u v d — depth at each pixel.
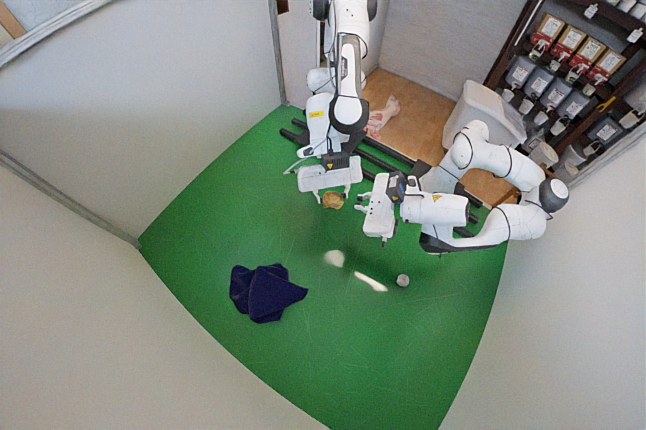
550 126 1.974
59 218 0.445
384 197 0.607
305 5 1.312
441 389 0.612
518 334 0.517
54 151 0.442
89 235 0.555
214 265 0.862
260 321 0.735
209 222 0.955
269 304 0.748
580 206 0.488
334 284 0.824
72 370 0.181
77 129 0.480
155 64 0.593
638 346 0.176
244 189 1.034
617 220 0.328
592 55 0.959
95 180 0.615
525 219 0.477
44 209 0.397
